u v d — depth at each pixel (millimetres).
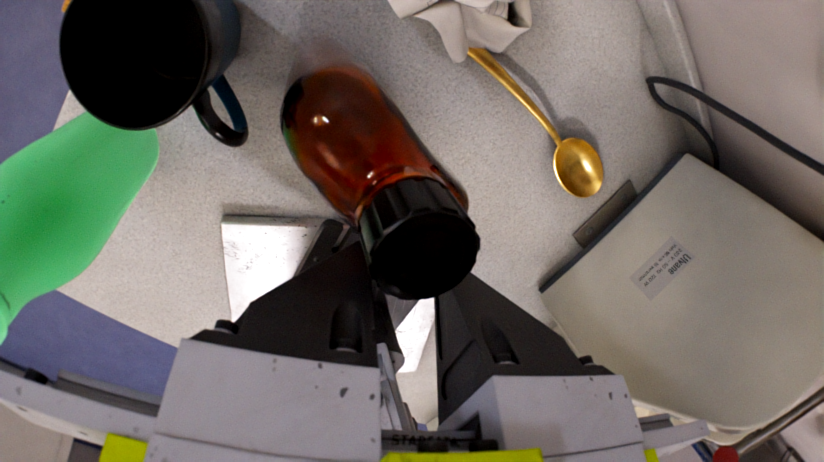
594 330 383
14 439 923
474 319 104
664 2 246
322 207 318
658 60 322
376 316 346
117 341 1255
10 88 651
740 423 231
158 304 322
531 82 304
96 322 1172
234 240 294
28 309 1029
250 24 218
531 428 73
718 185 345
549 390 81
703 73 293
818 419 537
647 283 363
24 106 695
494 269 425
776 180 295
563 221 413
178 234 289
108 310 306
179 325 344
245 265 311
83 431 55
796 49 170
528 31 275
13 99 670
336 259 116
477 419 85
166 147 246
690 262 337
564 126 339
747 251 294
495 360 90
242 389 62
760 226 292
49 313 1074
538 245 424
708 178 358
